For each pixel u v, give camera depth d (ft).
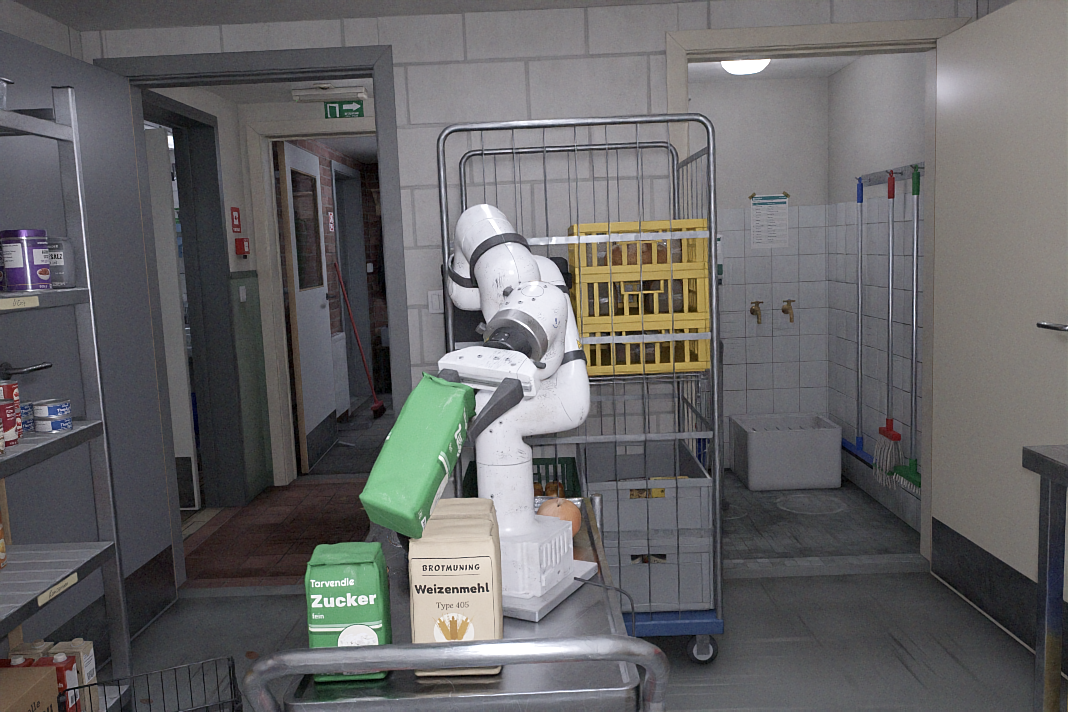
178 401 15.384
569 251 10.428
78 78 9.605
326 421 19.775
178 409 15.402
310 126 16.266
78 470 9.333
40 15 9.917
